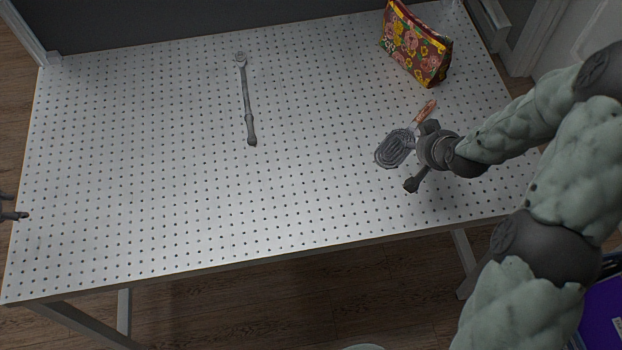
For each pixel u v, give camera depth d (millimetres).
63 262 1004
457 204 1038
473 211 1028
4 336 1721
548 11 1921
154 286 1793
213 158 1127
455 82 1219
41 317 1750
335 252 1835
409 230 1011
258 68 1272
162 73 1276
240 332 1692
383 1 1350
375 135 1150
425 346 1643
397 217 1028
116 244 1021
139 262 997
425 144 909
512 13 2174
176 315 1733
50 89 1261
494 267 490
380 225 1019
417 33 1148
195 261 993
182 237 1023
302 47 1306
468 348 481
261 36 1335
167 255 1003
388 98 1201
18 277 991
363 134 1146
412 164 1096
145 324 1721
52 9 1194
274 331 1689
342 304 1730
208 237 1021
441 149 841
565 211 457
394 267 1794
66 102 1236
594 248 461
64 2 1183
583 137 460
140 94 1240
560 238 456
